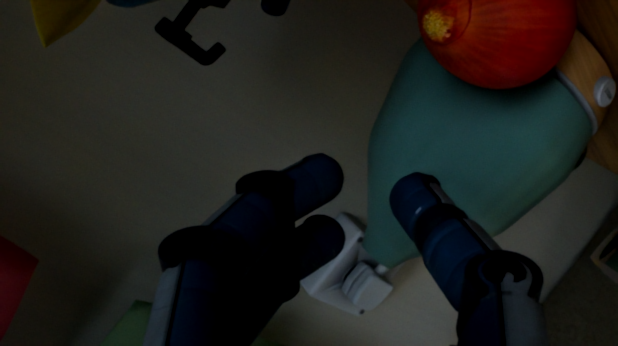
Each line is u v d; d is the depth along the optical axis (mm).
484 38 193
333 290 506
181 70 398
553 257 736
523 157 255
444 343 710
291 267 157
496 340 100
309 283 503
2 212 385
